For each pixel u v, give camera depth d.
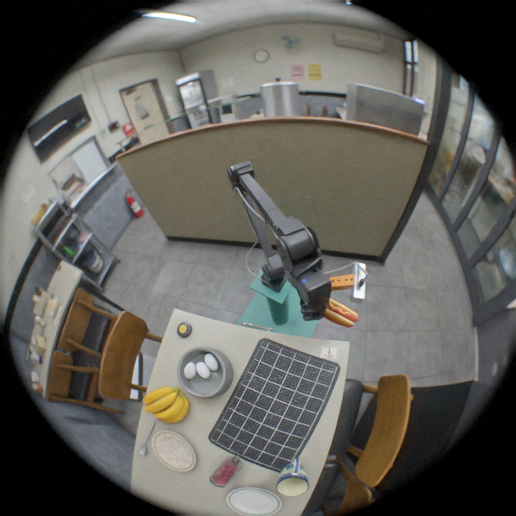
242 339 0.618
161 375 0.553
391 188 0.924
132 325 0.709
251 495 0.240
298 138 0.859
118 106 1.541
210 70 2.366
